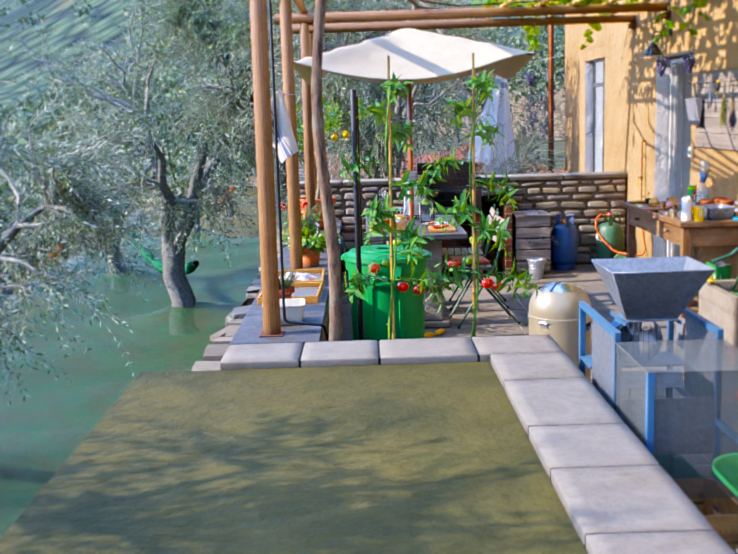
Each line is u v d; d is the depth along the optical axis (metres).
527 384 3.959
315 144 4.710
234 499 2.968
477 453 3.298
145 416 3.822
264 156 4.810
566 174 10.211
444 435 3.490
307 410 3.834
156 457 3.356
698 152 8.000
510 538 2.641
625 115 10.181
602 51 11.063
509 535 2.660
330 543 2.645
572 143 12.793
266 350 4.664
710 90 7.477
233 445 3.454
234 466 3.247
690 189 7.436
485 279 5.032
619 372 3.698
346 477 3.118
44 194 8.679
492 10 8.590
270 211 4.859
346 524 2.763
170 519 2.835
